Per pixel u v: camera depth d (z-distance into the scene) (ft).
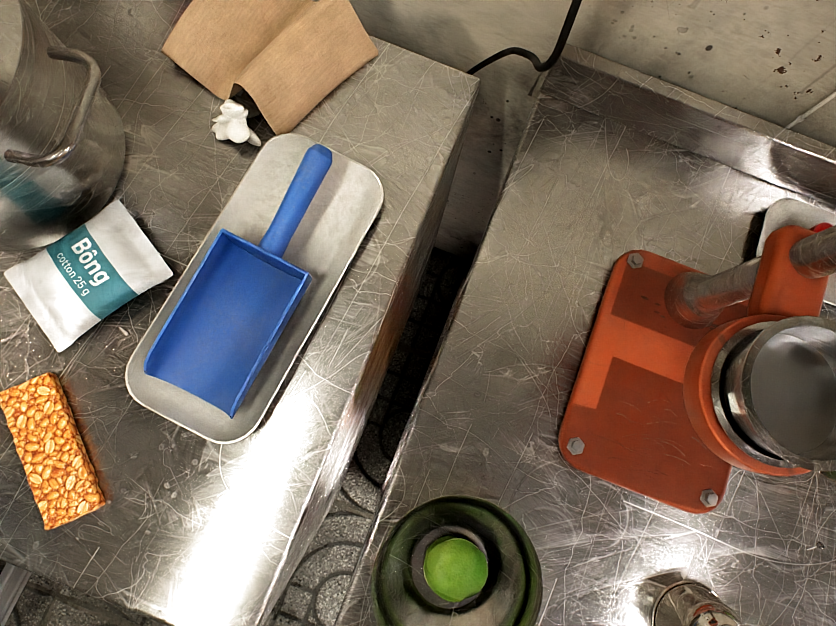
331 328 1.677
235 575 1.538
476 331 1.905
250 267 1.665
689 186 2.056
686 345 1.892
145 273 1.593
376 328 1.688
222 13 1.743
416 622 1.676
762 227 1.998
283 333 1.655
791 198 2.024
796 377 1.305
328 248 1.711
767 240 1.467
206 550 1.544
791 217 2.046
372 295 1.704
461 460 1.825
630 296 1.910
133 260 1.589
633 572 1.798
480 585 1.699
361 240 1.665
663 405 1.849
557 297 1.946
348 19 1.755
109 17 1.810
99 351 1.620
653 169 2.059
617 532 1.817
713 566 1.818
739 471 1.880
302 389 1.639
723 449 1.292
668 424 1.839
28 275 1.567
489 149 2.882
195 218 1.710
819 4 1.505
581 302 1.949
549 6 1.852
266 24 1.818
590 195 2.023
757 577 1.821
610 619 1.768
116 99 1.761
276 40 1.678
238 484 1.580
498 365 1.889
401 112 1.819
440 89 1.843
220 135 1.733
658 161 2.066
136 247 1.616
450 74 1.855
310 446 1.612
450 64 2.338
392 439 4.564
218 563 1.540
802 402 1.295
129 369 1.557
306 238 1.712
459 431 1.841
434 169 1.791
